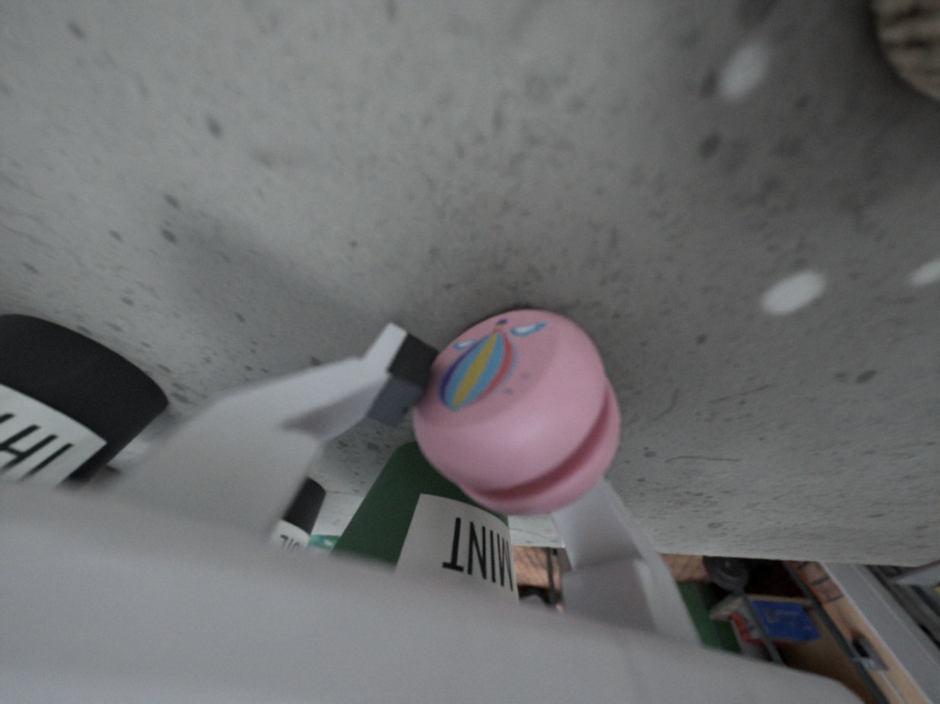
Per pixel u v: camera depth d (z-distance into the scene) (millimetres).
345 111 54
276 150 60
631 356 84
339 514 231
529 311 65
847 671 1717
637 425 105
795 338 73
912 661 1395
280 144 59
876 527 133
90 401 107
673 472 124
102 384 111
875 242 57
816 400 86
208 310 94
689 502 140
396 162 58
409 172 59
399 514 99
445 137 54
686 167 53
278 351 103
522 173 57
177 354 113
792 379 82
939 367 73
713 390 89
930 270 59
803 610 1866
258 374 115
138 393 122
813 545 155
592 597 53
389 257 73
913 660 1397
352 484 183
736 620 2254
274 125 57
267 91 53
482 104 50
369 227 68
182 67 52
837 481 112
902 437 92
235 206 69
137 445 186
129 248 81
